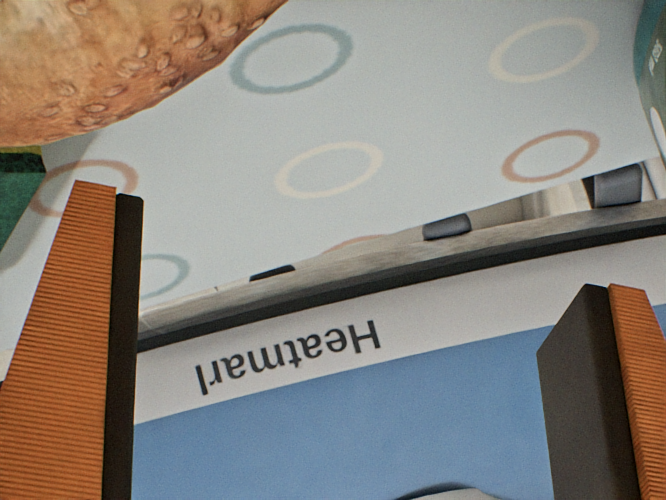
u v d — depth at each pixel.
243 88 0.339
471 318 0.453
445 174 0.397
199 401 0.445
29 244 0.376
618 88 0.378
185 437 0.444
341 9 0.321
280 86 0.342
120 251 0.105
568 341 0.119
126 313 0.103
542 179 0.412
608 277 0.460
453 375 0.450
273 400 0.446
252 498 0.444
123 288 0.104
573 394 0.117
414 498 0.449
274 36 0.324
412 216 0.413
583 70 0.367
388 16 0.327
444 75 0.354
